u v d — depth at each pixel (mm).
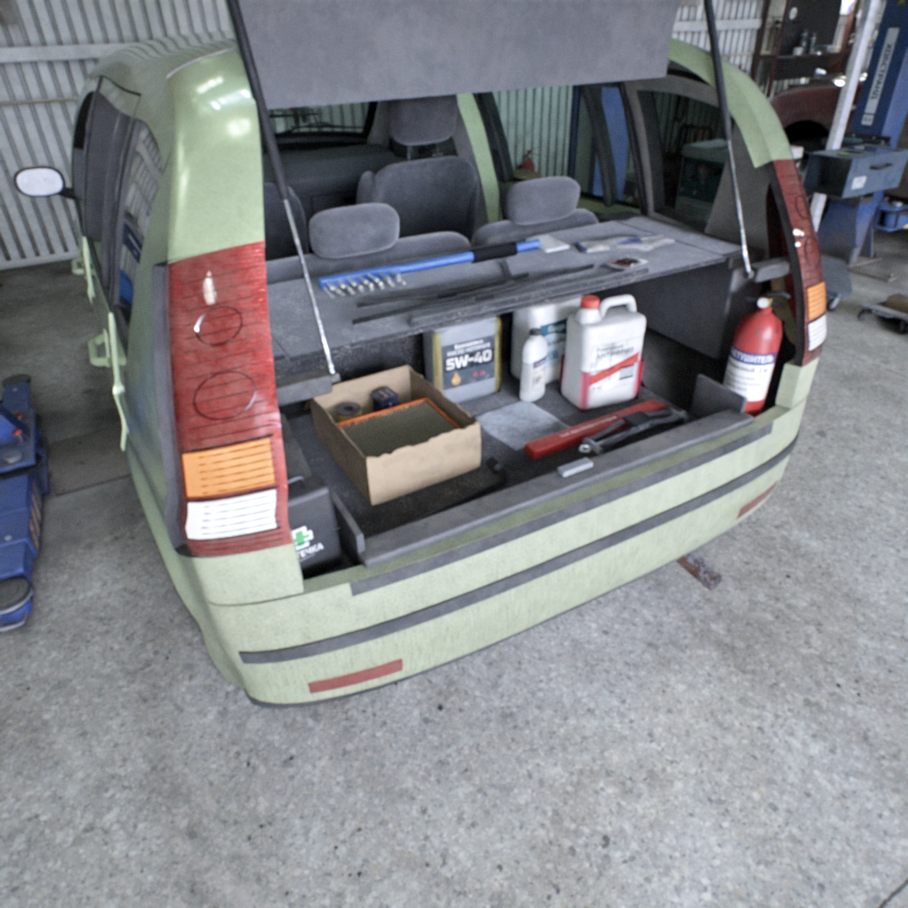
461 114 2476
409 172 2388
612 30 1405
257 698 1312
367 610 1233
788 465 2563
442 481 1543
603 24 1389
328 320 1310
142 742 1639
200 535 1068
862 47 3501
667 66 1637
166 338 1016
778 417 1635
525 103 6407
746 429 1592
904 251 4771
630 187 3227
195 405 1005
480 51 1297
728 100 1431
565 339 1890
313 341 1224
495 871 1368
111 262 1405
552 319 1825
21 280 4768
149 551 2241
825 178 3825
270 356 1013
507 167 2686
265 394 1019
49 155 4824
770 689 1718
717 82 1415
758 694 1706
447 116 2336
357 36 1177
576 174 3279
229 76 1058
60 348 3714
